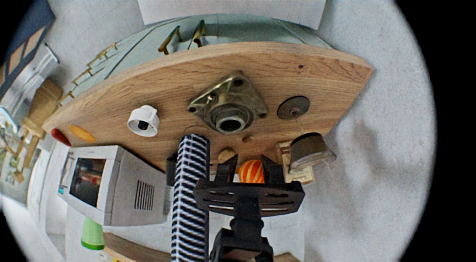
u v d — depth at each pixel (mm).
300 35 261
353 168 226
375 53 104
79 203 267
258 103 214
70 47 634
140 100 222
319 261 261
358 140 211
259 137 340
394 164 91
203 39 292
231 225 130
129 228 585
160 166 578
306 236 418
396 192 71
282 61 155
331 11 176
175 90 207
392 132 101
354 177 218
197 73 180
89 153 368
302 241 430
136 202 397
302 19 212
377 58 104
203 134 328
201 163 292
